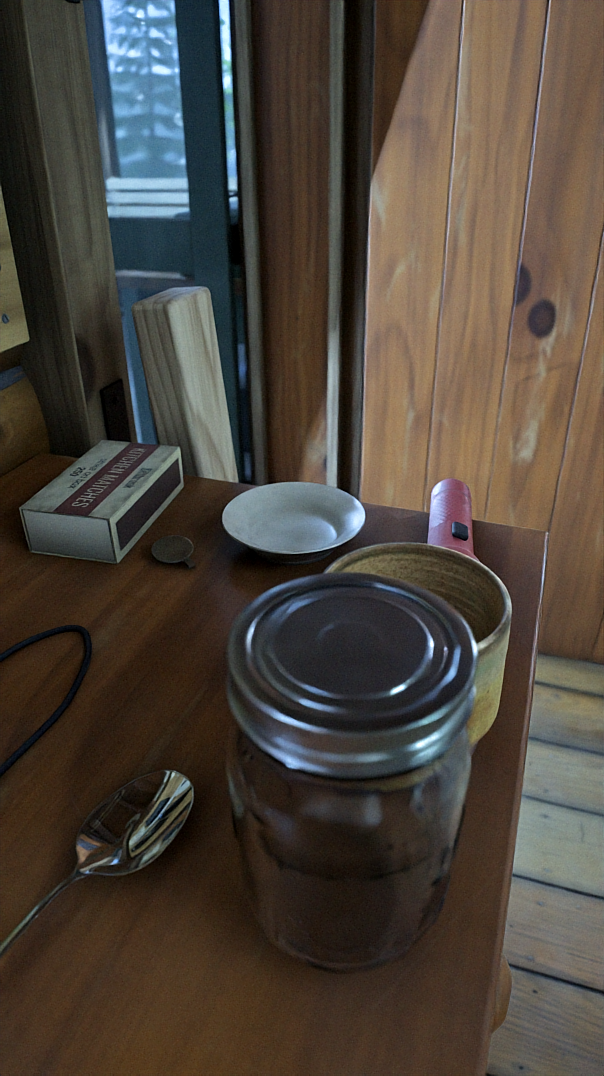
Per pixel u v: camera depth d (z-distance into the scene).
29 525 0.475
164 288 1.818
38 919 0.258
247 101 1.302
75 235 0.567
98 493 0.486
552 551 1.553
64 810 0.302
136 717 0.350
